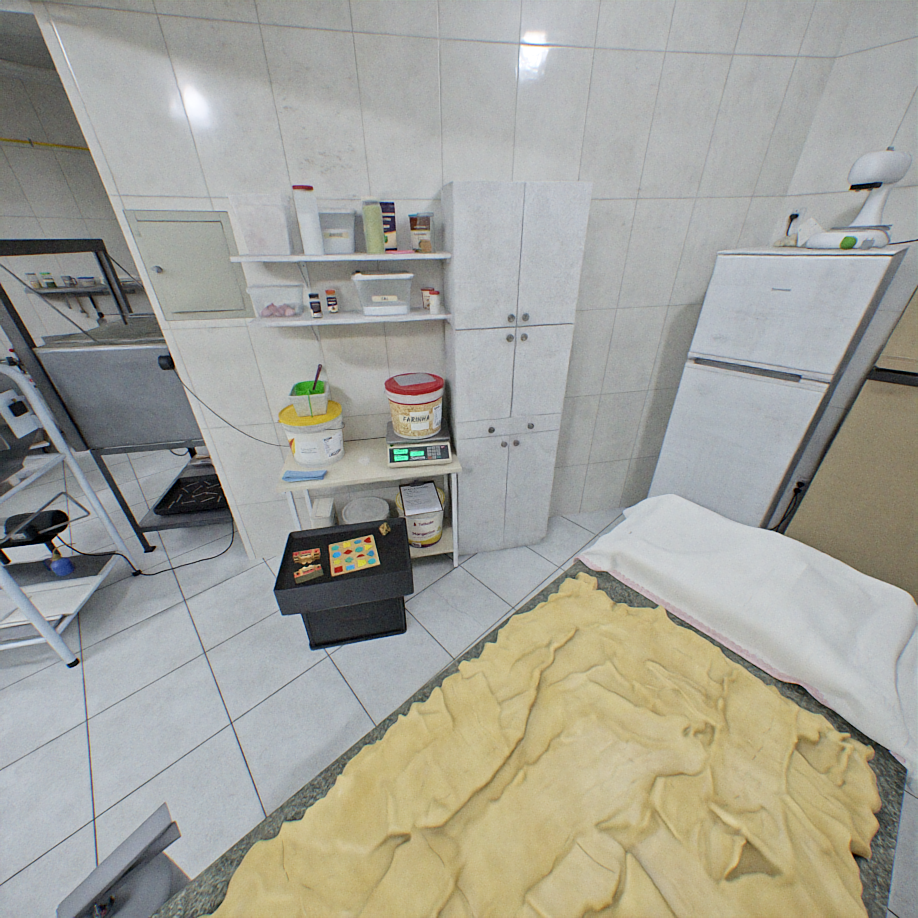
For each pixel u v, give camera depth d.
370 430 2.298
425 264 1.928
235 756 1.613
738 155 1.971
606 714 0.909
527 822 0.758
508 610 2.203
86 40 1.396
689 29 1.698
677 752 0.850
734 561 1.129
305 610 1.806
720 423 2.083
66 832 1.432
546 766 0.832
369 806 0.780
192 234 1.694
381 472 1.982
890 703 0.876
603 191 1.927
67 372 2.053
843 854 0.718
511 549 2.627
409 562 1.863
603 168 1.880
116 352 2.050
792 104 1.912
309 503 2.412
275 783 1.533
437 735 0.882
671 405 2.636
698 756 0.841
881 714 0.868
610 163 1.876
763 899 0.670
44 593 2.069
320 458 2.001
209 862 1.352
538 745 0.876
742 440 2.036
